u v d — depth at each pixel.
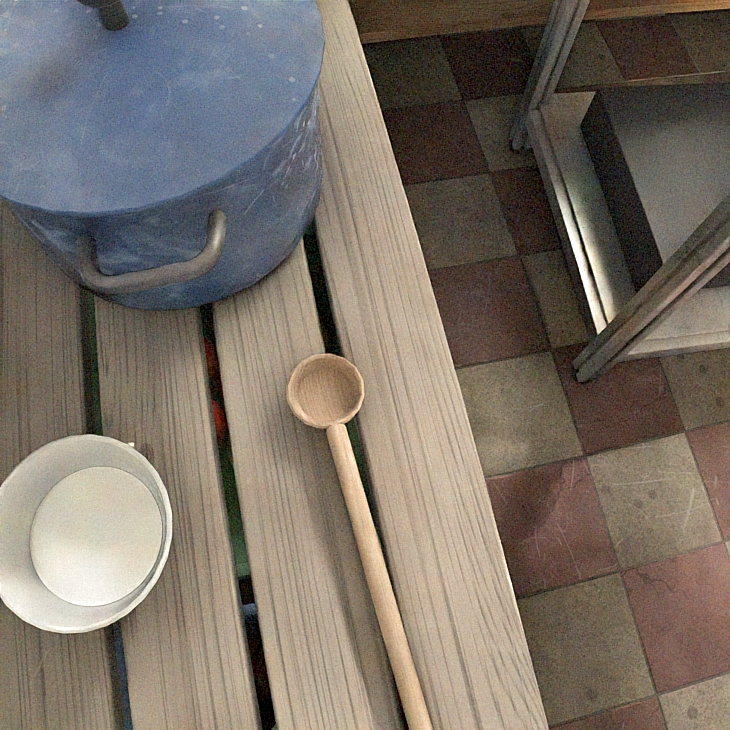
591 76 1.359
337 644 0.340
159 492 0.330
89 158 0.286
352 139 0.460
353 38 0.497
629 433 1.070
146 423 0.381
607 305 0.987
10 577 0.313
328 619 0.344
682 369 1.114
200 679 0.331
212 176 0.292
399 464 0.376
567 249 1.056
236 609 0.345
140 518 0.343
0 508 0.319
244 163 0.297
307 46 0.321
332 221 0.434
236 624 0.342
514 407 1.081
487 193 1.235
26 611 0.301
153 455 0.374
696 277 0.712
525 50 1.381
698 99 1.020
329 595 0.349
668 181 0.955
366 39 1.135
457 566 0.356
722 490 1.037
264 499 0.367
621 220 1.010
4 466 0.368
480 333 1.128
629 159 0.968
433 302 0.414
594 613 0.964
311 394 0.386
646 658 0.941
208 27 0.309
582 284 1.014
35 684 0.326
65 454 0.338
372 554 0.343
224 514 0.367
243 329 0.404
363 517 0.349
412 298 0.415
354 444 0.679
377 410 0.388
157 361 0.395
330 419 0.380
